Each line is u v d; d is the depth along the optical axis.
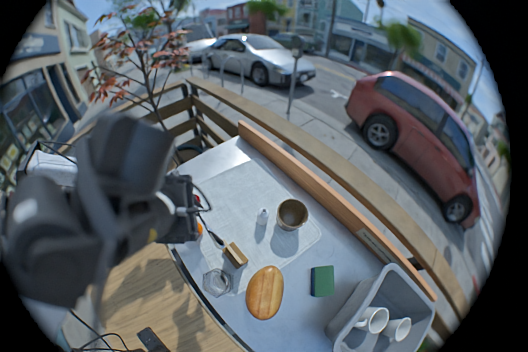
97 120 0.069
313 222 0.469
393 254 0.292
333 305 0.287
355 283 0.320
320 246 0.418
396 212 0.372
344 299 0.293
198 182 0.583
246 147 0.711
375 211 0.401
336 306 0.283
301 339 0.229
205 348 0.206
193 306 0.293
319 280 0.324
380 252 0.339
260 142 0.640
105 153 0.064
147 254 0.379
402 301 0.188
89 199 0.051
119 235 0.053
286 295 0.328
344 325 0.185
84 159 0.057
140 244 0.093
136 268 0.342
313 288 0.319
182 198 0.183
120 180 0.078
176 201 0.182
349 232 0.437
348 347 0.169
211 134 1.445
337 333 0.175
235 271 0.376
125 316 0.221
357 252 0.387
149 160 0.091
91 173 0.056
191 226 0.198
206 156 0.675
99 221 0.051
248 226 0.468
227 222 0.476
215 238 0.302
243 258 0.383
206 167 0.633
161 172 0.106
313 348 0.200
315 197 0.521
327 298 0.306
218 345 0.217
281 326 0.265
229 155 0.678
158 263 0.366
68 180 0.165
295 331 0.250
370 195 0.426
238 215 0.493
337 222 0.466
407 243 0.301
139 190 0.088
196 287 0.769
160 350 0.161
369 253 0.376
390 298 0.232
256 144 0.675
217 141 1.402
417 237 0.292
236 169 0.620
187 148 1.443
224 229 0.461
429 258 0.223
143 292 0.295
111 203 0.076
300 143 0.592
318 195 0.502
